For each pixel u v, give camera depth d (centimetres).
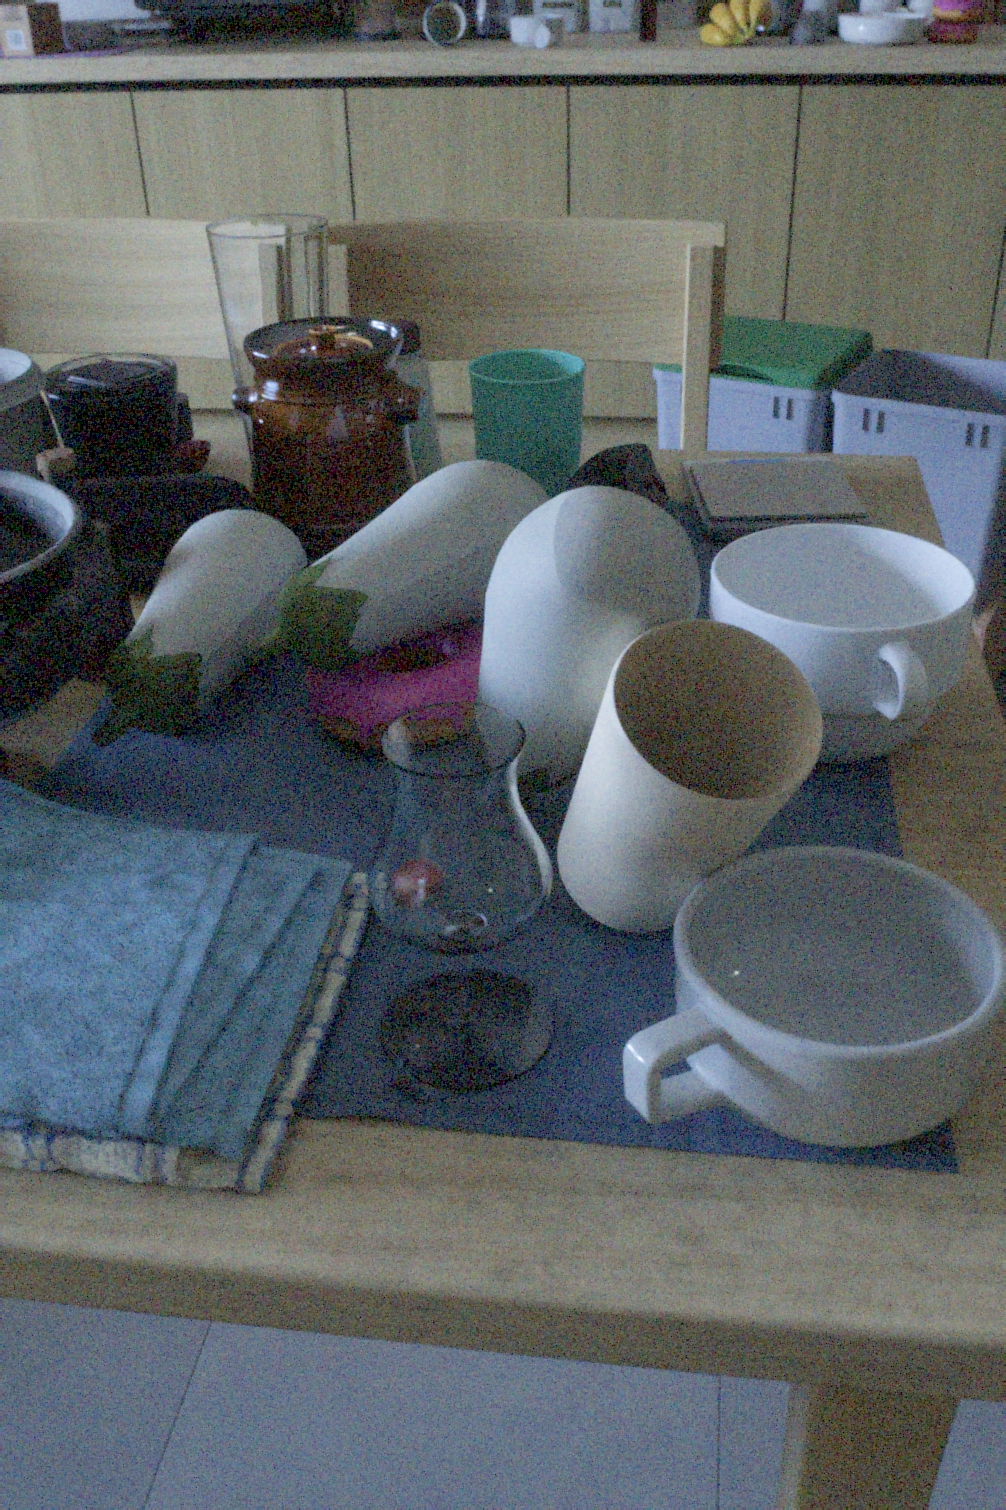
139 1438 113.0
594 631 47.7
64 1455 111.8
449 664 65.8
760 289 287.9
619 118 274.2
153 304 147.8
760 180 276.8
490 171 282.7
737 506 87.5
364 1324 42.0
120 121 287.0
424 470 96.3
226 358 147.5
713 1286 40.6
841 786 63.2
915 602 67.0
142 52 286.0
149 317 148.5
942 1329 39.2
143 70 278.3
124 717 65.2
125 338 150.1
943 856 58.6
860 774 64.1
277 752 66.8
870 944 51.0
